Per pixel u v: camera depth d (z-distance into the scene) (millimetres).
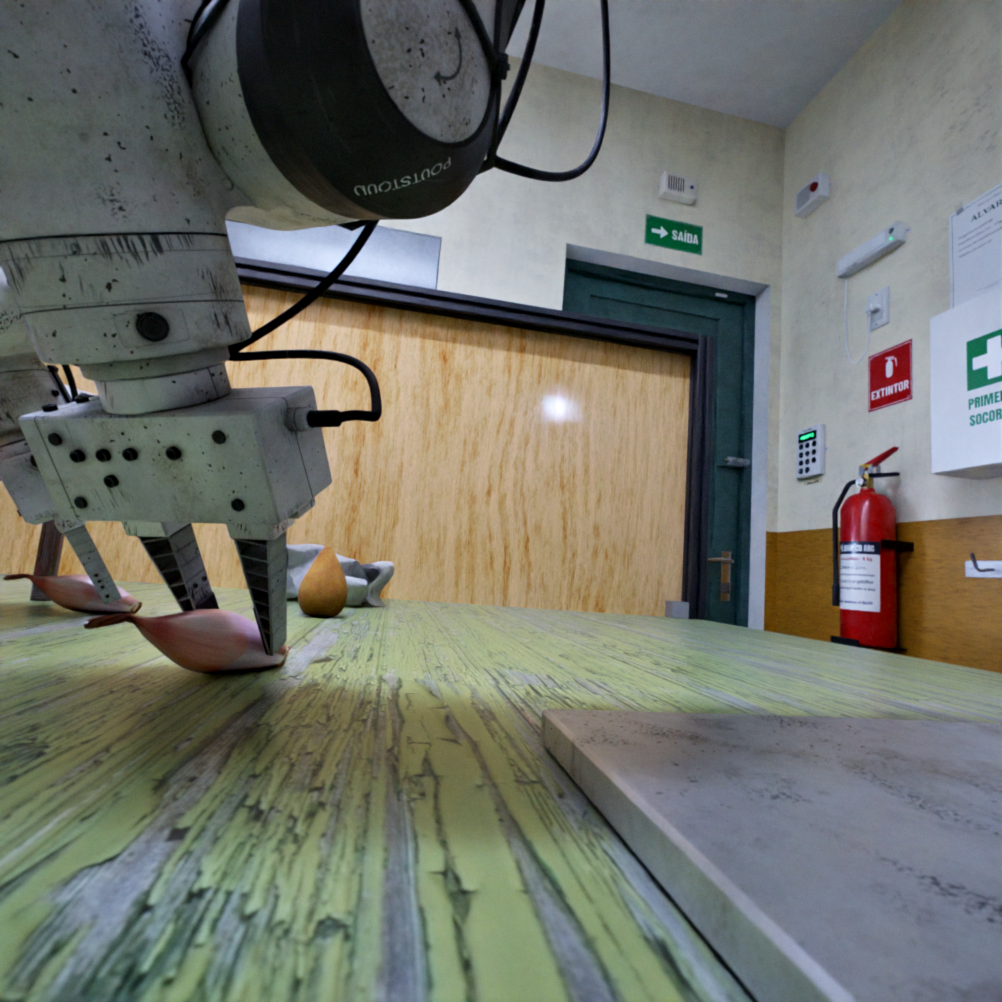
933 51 1683
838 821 139
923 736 238
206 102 237
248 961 97
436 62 201
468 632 639
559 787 187
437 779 186
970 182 1525
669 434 1325
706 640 763
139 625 285
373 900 117
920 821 144
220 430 251
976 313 1324
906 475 1618
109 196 216
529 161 2060
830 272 1990
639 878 133
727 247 2207
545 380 1277
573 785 190
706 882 111
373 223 305
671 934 113
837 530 1673
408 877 126
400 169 215
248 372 1150
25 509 479
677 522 1307
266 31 187
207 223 245
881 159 1823
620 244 2107
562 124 2105
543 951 105
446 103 209
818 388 1991
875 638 1534
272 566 304
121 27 207
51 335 229
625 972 101
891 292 1731
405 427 1203
